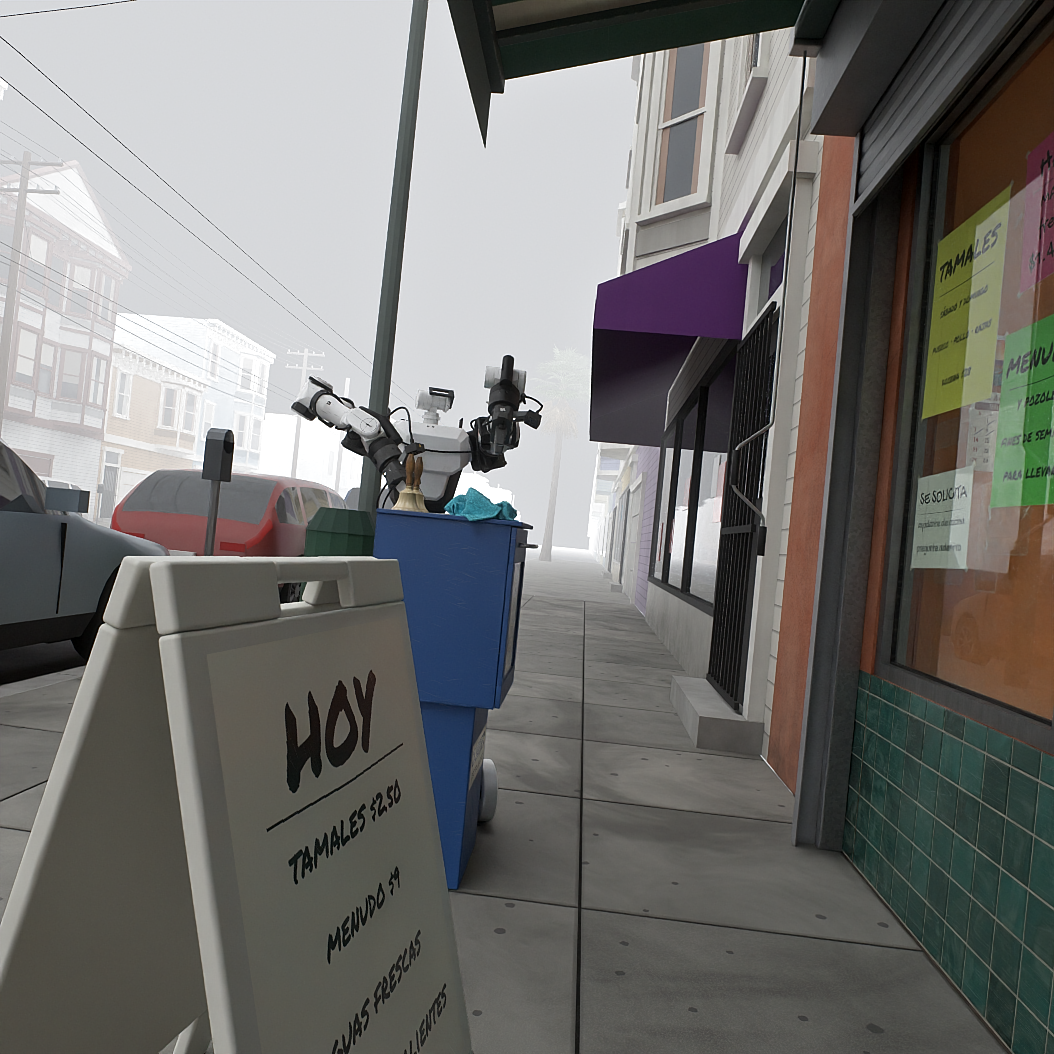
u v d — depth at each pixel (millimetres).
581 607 12303
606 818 2813
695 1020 1629
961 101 2331
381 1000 1013
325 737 991
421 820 1240
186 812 742
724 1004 1698
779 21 2657
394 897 1101
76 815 803
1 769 2685
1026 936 1598
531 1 2389
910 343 2572
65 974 884
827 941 2032
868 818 2499
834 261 3490
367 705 1124
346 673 1078
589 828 2696
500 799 2908
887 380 2705
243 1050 737
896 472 2574
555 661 6436
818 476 3430
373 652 1174
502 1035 1519
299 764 921
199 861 738
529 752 3594
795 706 3439
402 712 1241
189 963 1187
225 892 753
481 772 2443
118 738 825
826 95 2617
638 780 3319
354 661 1108
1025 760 1669
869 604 2675
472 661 2105
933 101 2138
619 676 5991
